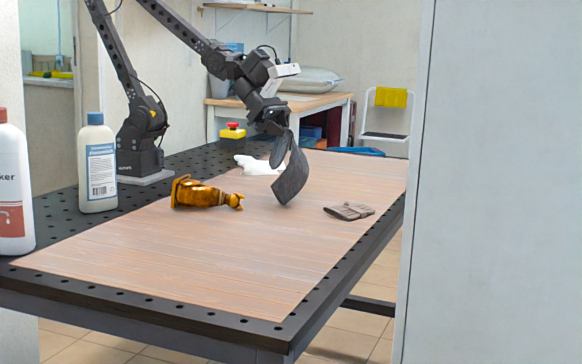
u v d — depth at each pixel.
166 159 1.925
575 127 0.922
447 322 1.059
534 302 0.999
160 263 1.091
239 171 1.799
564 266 0.970
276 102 1.475
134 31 2.817
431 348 1.079
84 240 1.187
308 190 1.622
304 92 3.952
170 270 1.062
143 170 1.634
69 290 0.969
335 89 4.609
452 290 1.044
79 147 1.324
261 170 1.773
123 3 2.719
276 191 1.433
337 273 1.083
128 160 1.631
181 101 3.260
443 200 1.017
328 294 0.996
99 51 2.605
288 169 1.445
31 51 5.481
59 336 2.319
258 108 1.451
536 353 1.015
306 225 1.335
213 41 1.514
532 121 0.942
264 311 0.925
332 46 4.548
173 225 1.297
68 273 1.031
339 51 4.537
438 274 1.046
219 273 1.058
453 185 1.006
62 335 2.327
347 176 1.795
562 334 0.993
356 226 1.343
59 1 5.326
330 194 1.593
